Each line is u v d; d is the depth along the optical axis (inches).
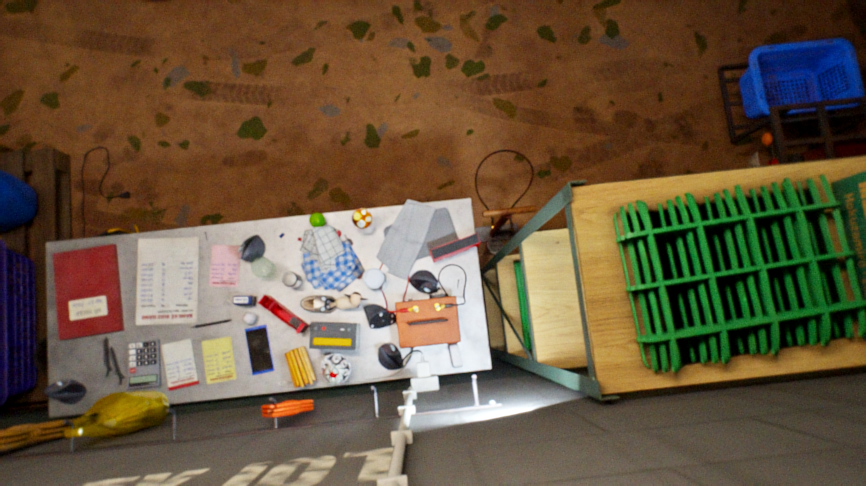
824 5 120.28
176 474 33.68
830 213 39.71
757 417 32.01
